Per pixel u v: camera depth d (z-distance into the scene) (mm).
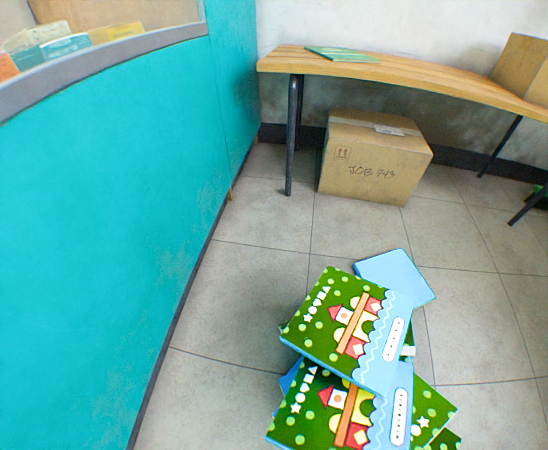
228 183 666
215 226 693
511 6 438
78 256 197
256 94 829
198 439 332
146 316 325
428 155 591
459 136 833
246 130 773
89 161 200
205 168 495
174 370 421
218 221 715
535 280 535
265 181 858
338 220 723
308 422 236
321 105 872
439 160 946
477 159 889
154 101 286
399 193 722
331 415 240
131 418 271
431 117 806
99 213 223
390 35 624
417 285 539
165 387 395
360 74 445
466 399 356
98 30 279
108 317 242
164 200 354
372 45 662
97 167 212
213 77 452
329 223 714
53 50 210
